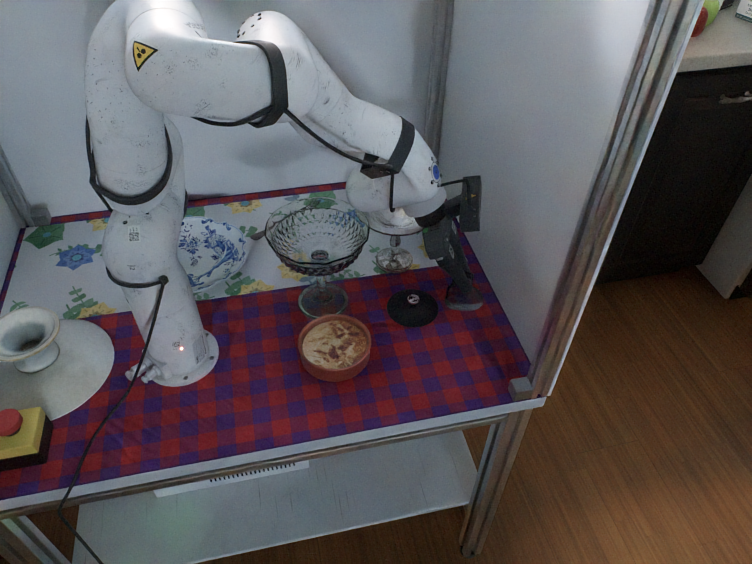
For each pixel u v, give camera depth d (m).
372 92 1.255
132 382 0.937
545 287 0.926
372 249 1.230
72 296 1.125
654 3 0.549
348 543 1.512
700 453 1.704
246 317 1.093
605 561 1.488
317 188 1.381
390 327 1.080
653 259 2.007
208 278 1.147
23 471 0.873
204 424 0.933
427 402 0.967
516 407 0.981
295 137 1.290
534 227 0.933
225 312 1.102
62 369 0.963
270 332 1.069
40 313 0.968
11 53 1.050
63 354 0.984
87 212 1.391
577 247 0.762
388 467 1.408
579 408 1.807
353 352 0.988
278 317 1.094
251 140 1.272
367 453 1.433
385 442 0.987
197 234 1.238
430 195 0.829
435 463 1.417
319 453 0.965
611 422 1.773
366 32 1.163
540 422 1.771
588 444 1.720
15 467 0.872
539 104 0.857
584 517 1.567
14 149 1.172
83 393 0.959
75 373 0.965
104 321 1.082
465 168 1.204
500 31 0.949
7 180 1.182
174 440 0.912
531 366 0.950
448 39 1.179
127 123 0.665
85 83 0.657
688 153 1.698
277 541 1.282
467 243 1.249
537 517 1.566
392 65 1.223
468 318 1.098
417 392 0.981
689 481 1.643
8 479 0.864
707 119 1.624
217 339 1.056
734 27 1.585
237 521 1.312
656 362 1.936
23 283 1.148
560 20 0.769
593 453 1.700
